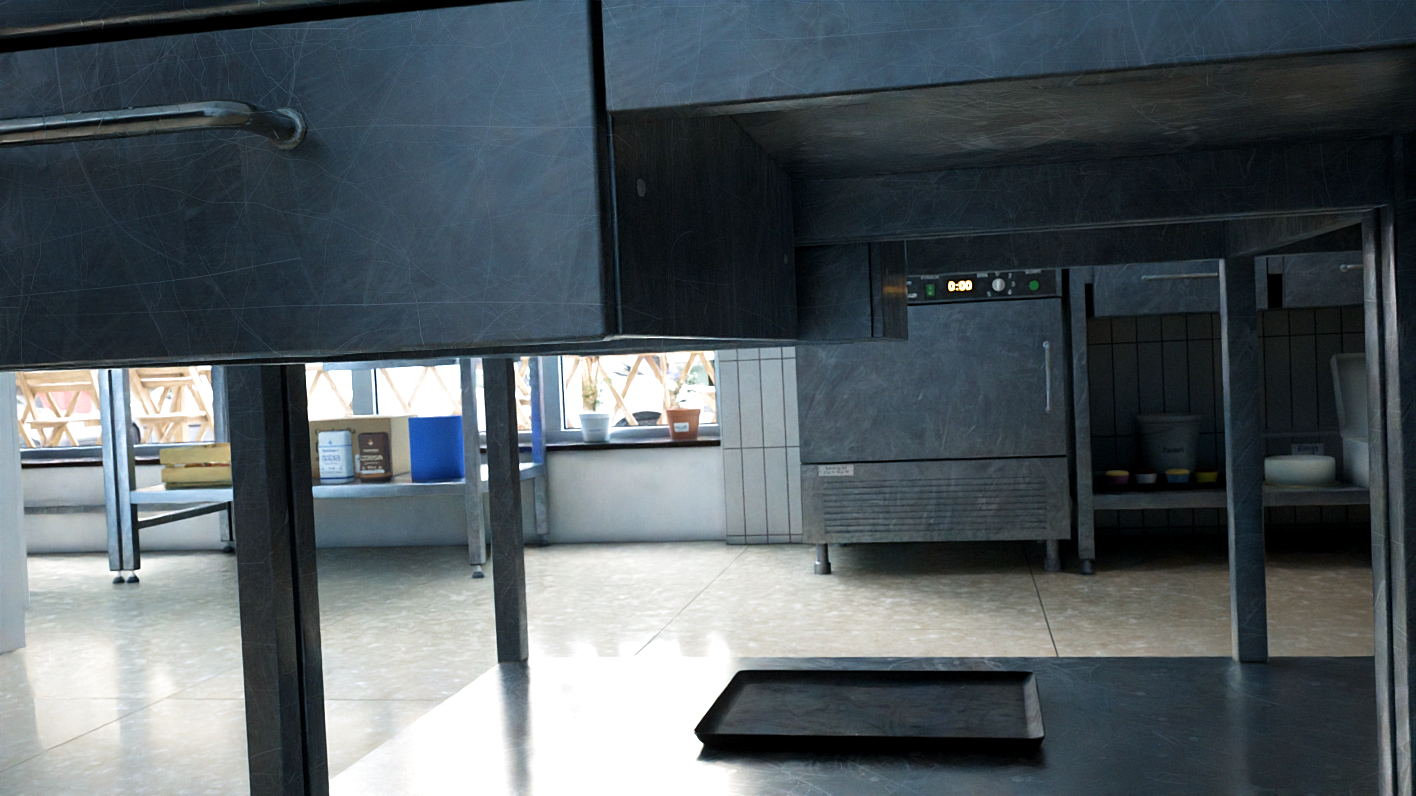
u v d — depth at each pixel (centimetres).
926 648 279.9
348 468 417.6
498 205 54.2
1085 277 355.0
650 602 347.4
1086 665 179.7
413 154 54.8
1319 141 108.4
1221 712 154.5
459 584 390.5
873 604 330.7
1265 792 127.0
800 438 370.7
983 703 161.6
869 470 368.8
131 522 421.8
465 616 339.8
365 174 55.2
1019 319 358.0
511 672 191.1
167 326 57.2
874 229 116.7
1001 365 359.4
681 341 116.6
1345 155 109.1
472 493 399.1
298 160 55.8
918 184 115.9
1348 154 109.1
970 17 50.3
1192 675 171.8
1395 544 110.4
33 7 57.1
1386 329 110.4
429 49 54.5
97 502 505.0
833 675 175.2
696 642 296.2
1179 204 111.8
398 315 55.2
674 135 67.2
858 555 410.5
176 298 57.1
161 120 51.9
